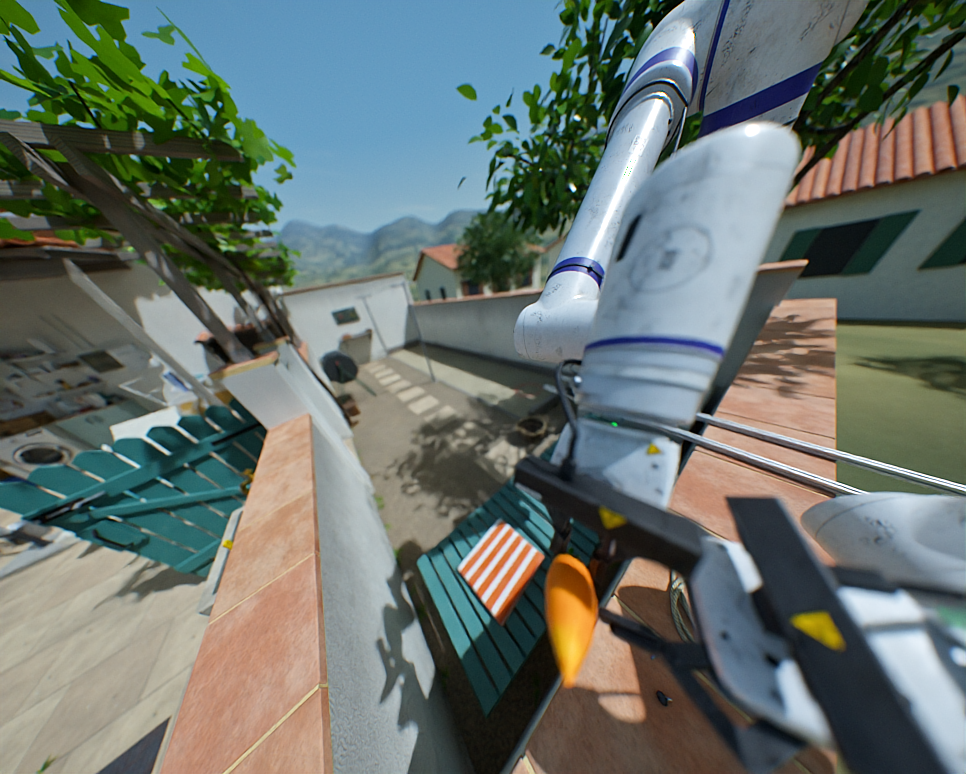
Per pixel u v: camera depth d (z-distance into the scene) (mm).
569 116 1067
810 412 662
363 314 5761
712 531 452
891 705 81
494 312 3630
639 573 416
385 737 471
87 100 651
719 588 152
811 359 885
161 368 4053
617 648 343
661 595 384
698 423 1960
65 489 1032
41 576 1883
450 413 2933
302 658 403
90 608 1555
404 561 1425
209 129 759
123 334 3672
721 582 154
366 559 953
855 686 87
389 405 3515
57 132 683
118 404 3671
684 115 329
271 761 315
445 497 1793
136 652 1274
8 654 1396
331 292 5172
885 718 80
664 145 385
